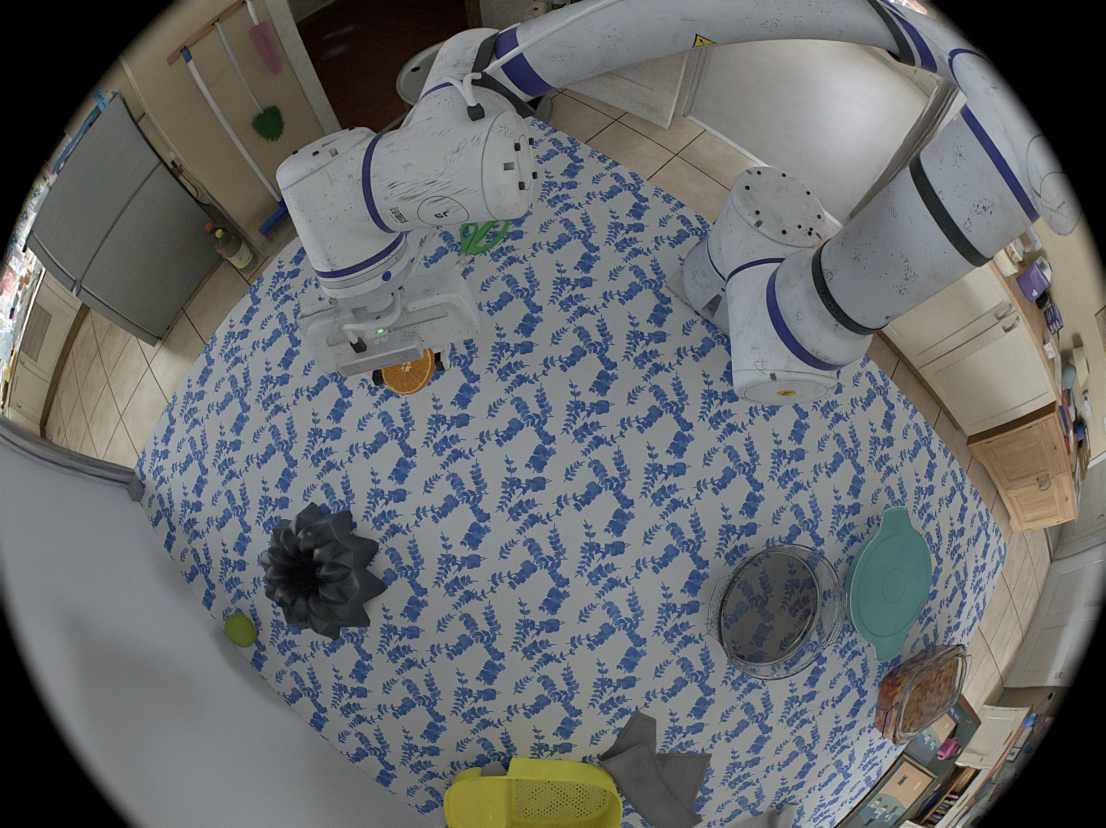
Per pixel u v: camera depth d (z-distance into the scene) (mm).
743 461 853
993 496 1635
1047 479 1105
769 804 720
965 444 1685
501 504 842
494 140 326
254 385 883
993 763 570
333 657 790
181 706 483
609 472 851
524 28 321
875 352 1759
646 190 956
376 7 2302
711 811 724
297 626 762
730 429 864
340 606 741
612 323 899
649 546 828
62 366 1774
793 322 527
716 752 754
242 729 579
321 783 613
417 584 817
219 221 1905
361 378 883
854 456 853
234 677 694
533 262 923
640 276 917
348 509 840
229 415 873
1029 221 155
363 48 2152
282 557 737
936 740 780
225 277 1837
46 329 1333
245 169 1370
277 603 719
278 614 803
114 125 529
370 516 838
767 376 605
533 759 752
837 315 474
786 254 614
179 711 466
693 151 1931
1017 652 1426
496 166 334
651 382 879
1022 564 1554
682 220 942
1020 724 565
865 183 1937
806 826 694
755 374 618
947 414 1693
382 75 2070
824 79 2127
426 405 873
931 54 125
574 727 770
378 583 801
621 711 775
